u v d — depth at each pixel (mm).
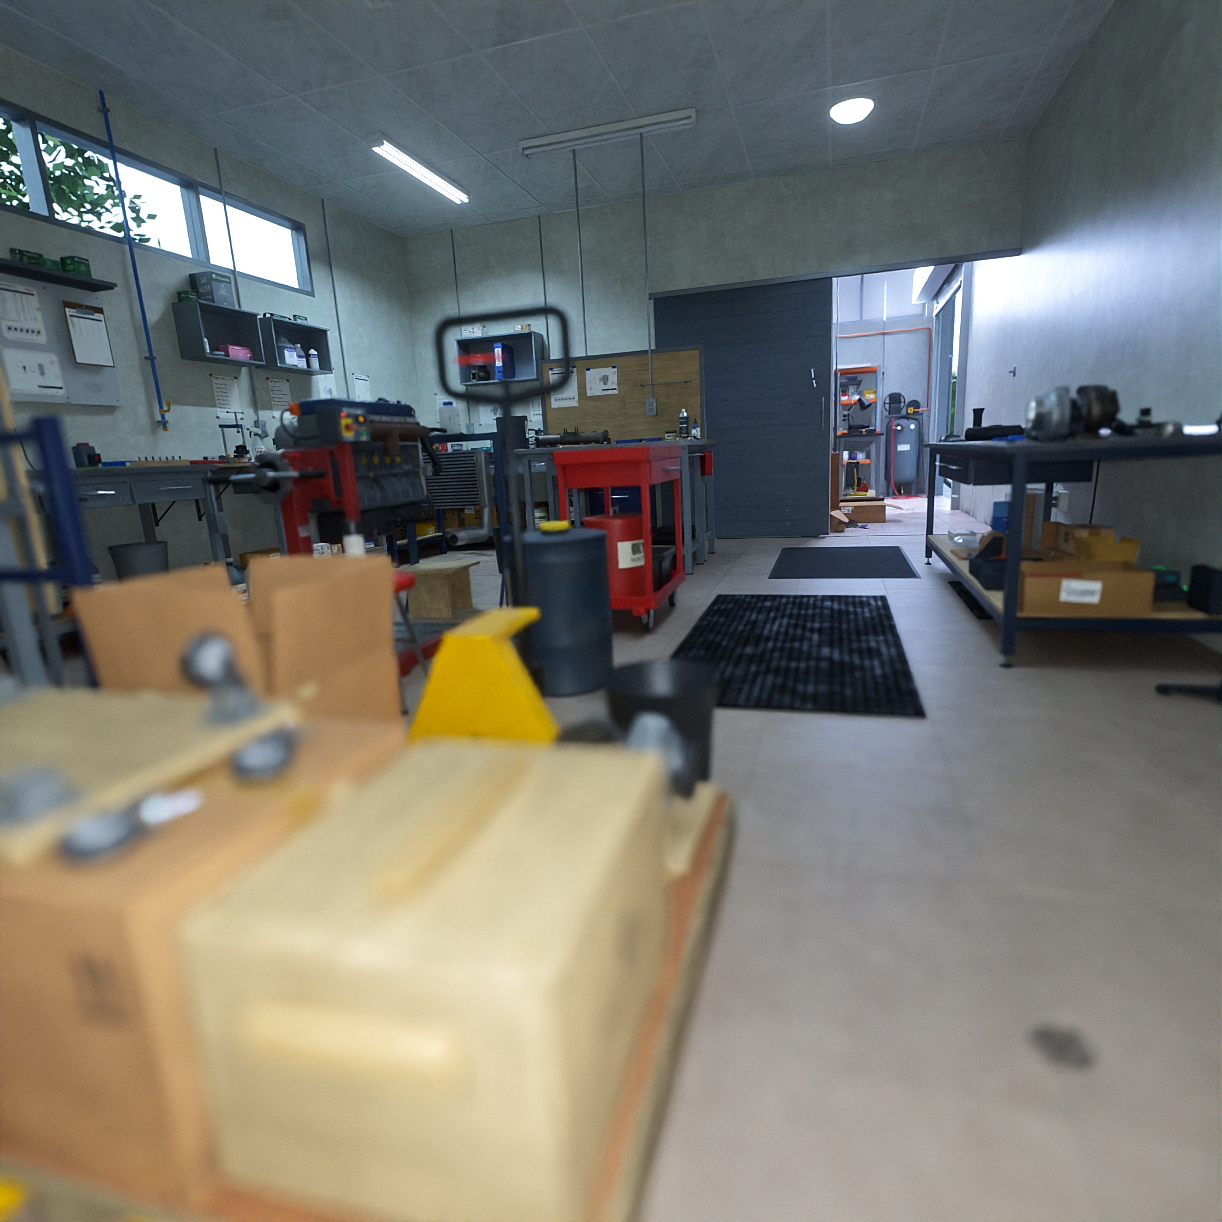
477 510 7077
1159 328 3200
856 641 3024
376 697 1573
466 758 987
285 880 717
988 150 5560
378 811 849
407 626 2645
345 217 6233
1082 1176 831
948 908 1309
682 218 6284
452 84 4259
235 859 756
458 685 1667
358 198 5977
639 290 6521
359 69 4048
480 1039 585
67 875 697
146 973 660
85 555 1428
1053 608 2531
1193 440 2286
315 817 872
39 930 689
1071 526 3289
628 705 1578
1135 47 3520
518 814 824
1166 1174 829
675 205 6276
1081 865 1417
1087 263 4129
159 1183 727
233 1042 666
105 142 4195
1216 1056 978
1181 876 1367
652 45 3965
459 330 7087
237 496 5139
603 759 959
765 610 3682
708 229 6244
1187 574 2914
